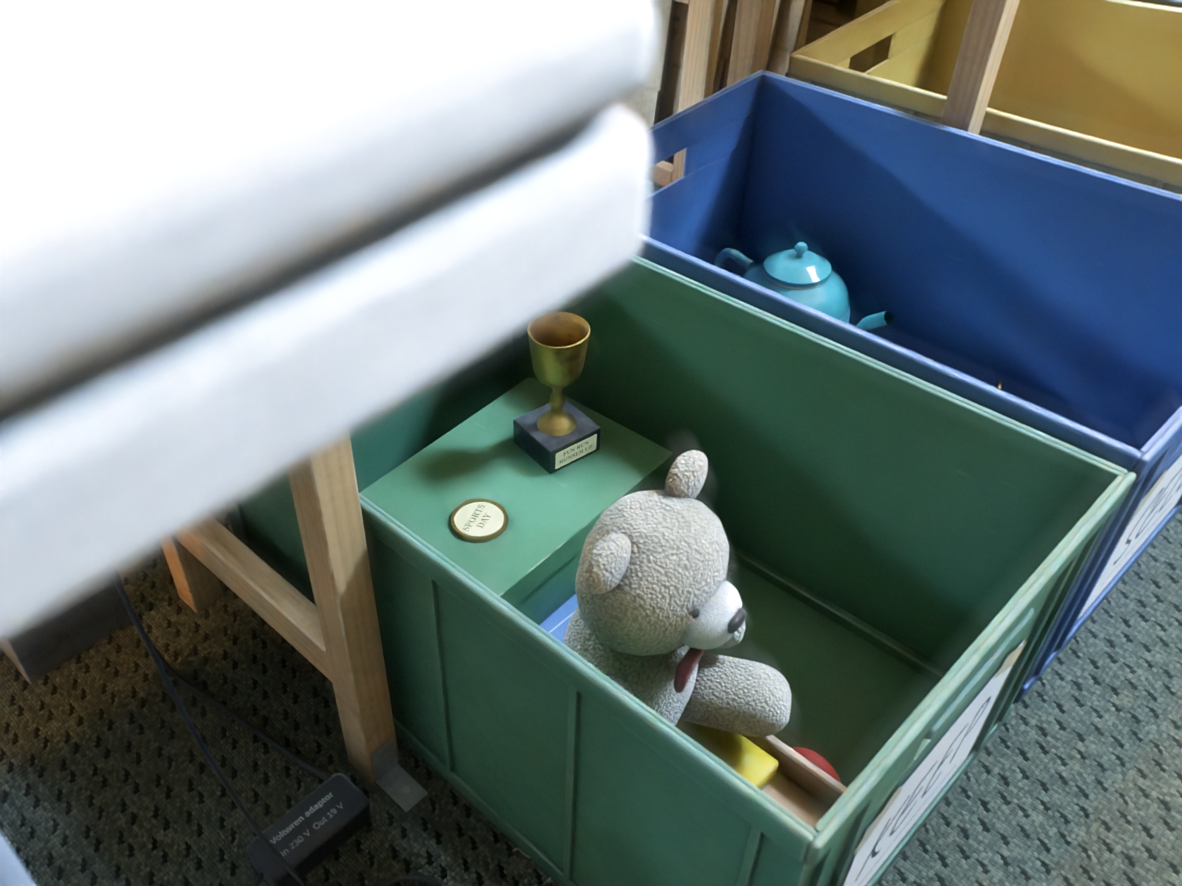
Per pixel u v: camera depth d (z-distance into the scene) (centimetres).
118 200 10.0
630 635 66.7
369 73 11.6
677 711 76.8
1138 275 104.0
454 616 72.2
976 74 108.0
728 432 97.4
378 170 11.8
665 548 65.6
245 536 95.0
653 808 65.2
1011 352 117.7
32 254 9.6
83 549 11.4
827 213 126.0
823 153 122.5
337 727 93.4
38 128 10.5
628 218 15.6
